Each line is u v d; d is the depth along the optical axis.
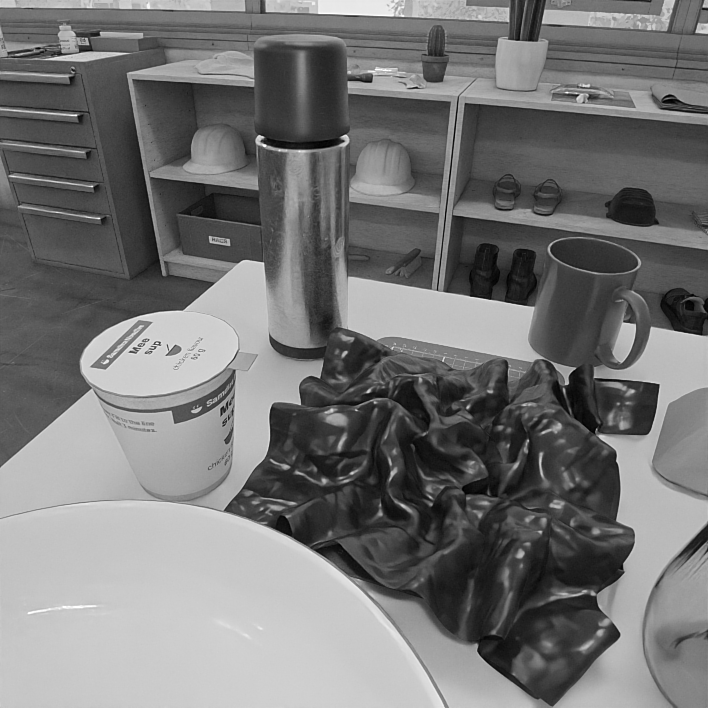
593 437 0.400
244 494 0.381
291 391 0.493
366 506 0.364
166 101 2.096
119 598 0.270
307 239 0.462
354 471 0.399
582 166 1.933
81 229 2.225
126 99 2.061
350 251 2.334
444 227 1.848
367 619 0.224
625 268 0.523
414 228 2.249
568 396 0.476
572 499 0.386
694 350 0.558
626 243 2.020
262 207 0.467
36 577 0.264
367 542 0.314
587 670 0.297
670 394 0.498
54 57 2.013
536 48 1.621
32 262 2.411
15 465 0.414
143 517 0.266
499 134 1.964
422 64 1.797
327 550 0.355
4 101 2.020
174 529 0.266
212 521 0.262
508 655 0.294
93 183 2.081
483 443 0.385
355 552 0.303
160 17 2.196
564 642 0.290
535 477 0.393
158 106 2.058
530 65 1.644
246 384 0.501
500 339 0.569
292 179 0.435
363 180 1.940
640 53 1.758
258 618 0.259
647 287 2.077
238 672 0.254
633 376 0.520
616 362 0.507
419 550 0.329
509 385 0.496
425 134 2.044
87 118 1.948
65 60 1.925
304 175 0.433
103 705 0.253
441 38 1.743
